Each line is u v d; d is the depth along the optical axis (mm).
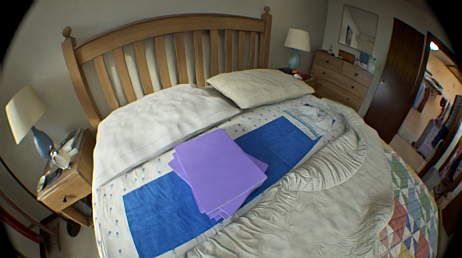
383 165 372
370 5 528
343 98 1477
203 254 187
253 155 457
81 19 207
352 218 252
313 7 1028
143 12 435
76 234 483
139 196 332
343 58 1338
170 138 406
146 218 287
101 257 167
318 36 1455
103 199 299
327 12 1204
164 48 620
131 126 380
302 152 468
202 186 304
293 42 1002
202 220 302
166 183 373
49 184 241
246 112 659
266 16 802
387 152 441
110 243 208
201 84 925
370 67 949
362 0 577
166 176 391
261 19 804
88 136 552
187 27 606
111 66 516
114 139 342
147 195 338
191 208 324
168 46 670
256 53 1099
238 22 749
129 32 433
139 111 441
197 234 275
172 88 594
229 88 652
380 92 1093
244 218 236
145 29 477
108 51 420
